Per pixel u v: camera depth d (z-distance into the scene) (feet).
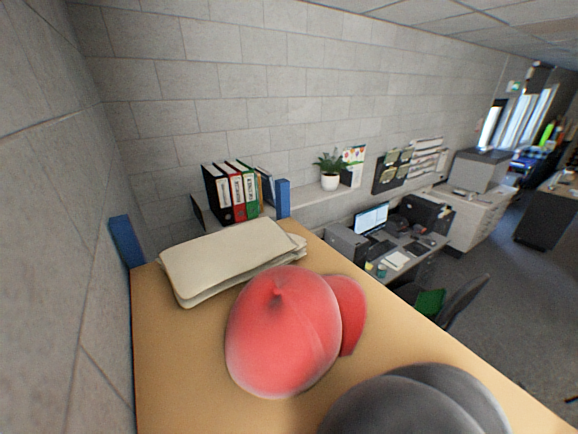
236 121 4.639
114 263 1.404
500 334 7.457
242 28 4.031
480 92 10.058
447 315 5.272
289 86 4.968
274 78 4.714
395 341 1.185
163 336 1.213
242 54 4.202
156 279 1.584
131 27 3.250
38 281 0.614
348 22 5.127
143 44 3.397
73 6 2.871
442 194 10.568
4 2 0.948
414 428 0.593
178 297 1.405
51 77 1.306
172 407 0.936
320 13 4.693
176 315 1.328
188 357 1.116
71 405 0.578
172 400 0.957
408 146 8.542
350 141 6.710
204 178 4.631
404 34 6.201
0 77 0.741
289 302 0.963
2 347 0.435
